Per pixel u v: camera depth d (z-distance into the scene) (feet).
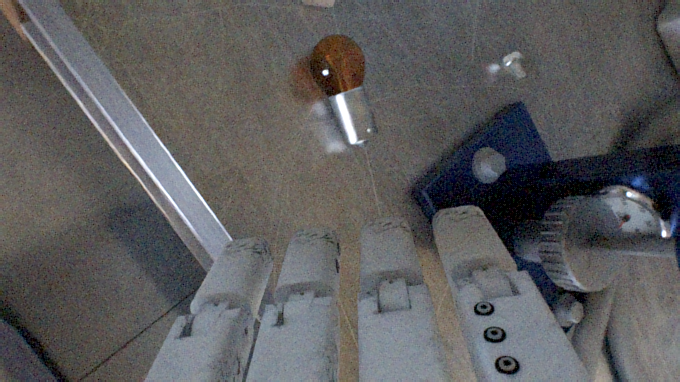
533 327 0.241
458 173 0.694
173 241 3.157
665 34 1.020
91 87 0.678
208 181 0.552
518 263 0.744
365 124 0.597
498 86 0.790
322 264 0.344
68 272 2.858
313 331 0.271
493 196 0.726
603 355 0.886
